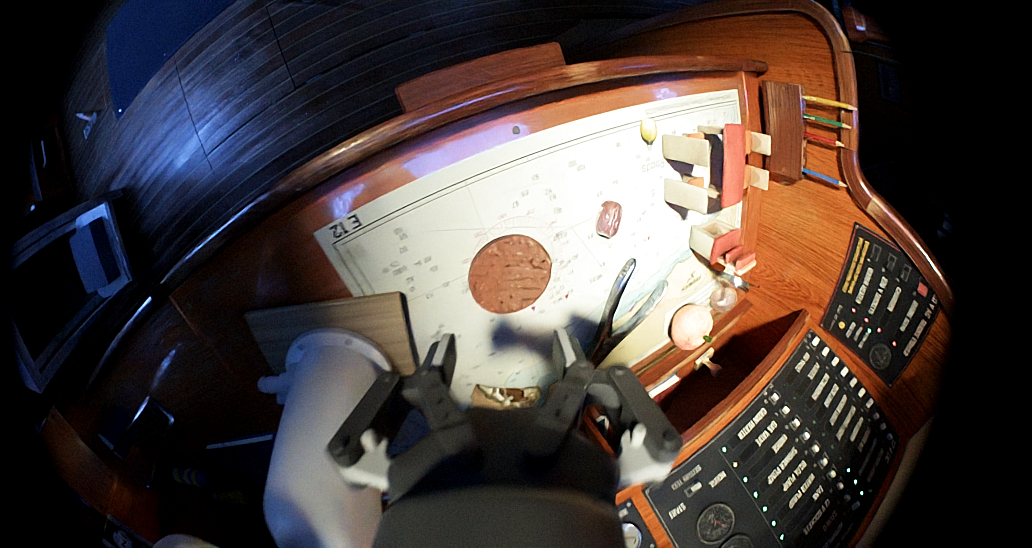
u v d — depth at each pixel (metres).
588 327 0.371
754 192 0.358
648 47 0.447
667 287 0.354
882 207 0.108
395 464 0.085
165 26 0.324
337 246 0.241
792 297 0.359
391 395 0.123
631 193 0.293
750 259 0.275
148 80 0.414
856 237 0.178
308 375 0.220
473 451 0.082
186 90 0.544
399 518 0.050
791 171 0.264
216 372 0.258
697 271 0.392
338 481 0.145
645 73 0.210
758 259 0.434
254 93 0.680
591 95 0.232
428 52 0.801
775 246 0.377
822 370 0.239
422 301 0.289
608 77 0.206
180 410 0.264
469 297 0.301
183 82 0.520
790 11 0.110
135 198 0.612
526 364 0.371
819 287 0.283
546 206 0.275
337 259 0.246
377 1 0.654
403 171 0.228
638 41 0.460
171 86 0.498
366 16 0.675
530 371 0.380
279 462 0.142
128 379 0.208
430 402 0.109
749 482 0.207
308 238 0.230
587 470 0.077
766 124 0.274
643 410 0.097
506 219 0.272
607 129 0.252
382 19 0.697
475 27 0.788
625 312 0.379
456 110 0.193
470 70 0.214
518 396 0.379
